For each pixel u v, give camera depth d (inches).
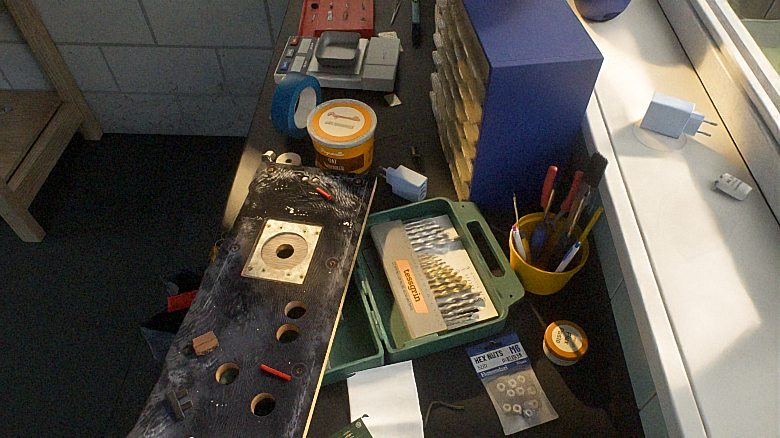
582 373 28.63
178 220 81.90
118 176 87.91
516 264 30.85
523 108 29.37
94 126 91.81
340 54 45.07
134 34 79.36
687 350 21.92
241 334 27.78
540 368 28.81
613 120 31.09
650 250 25.15
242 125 92.00
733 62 30.65
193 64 82.95
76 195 85.26
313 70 43.74
